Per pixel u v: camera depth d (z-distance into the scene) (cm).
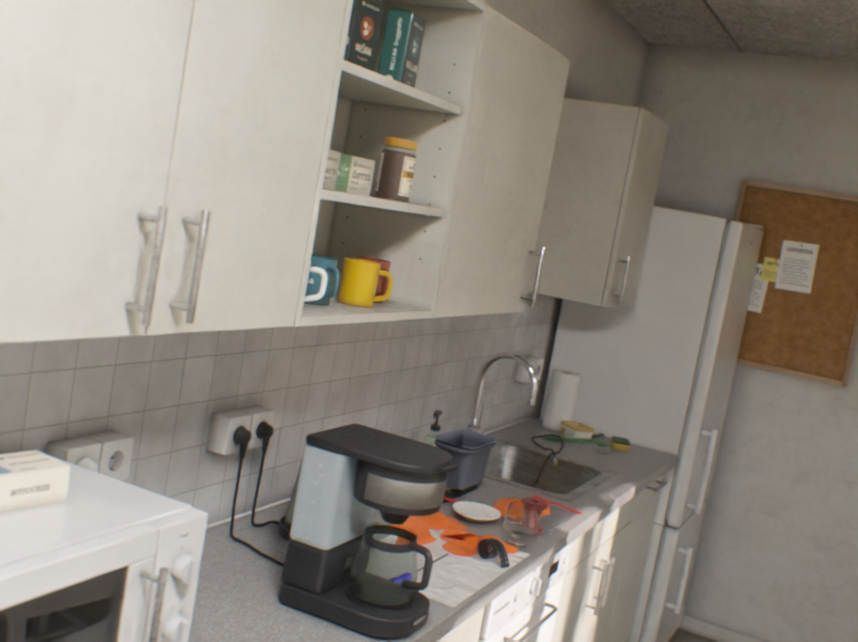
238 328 168.7
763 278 445.6
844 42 395.3
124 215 139.6
